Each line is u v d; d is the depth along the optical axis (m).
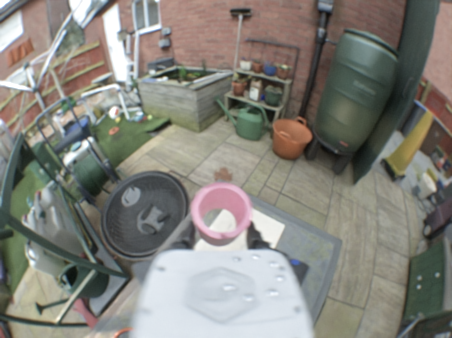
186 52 1.891
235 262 0.100
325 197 1.238
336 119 1.014
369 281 0.721
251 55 1.526
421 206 1.083
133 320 0.280
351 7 0.582
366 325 0.495
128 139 1.742
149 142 1.670
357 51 0.606
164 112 1.867
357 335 0.466
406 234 0.899
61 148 0.656
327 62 1.138
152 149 1.591
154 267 0.092
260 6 1.031
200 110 1.585
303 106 1.543
